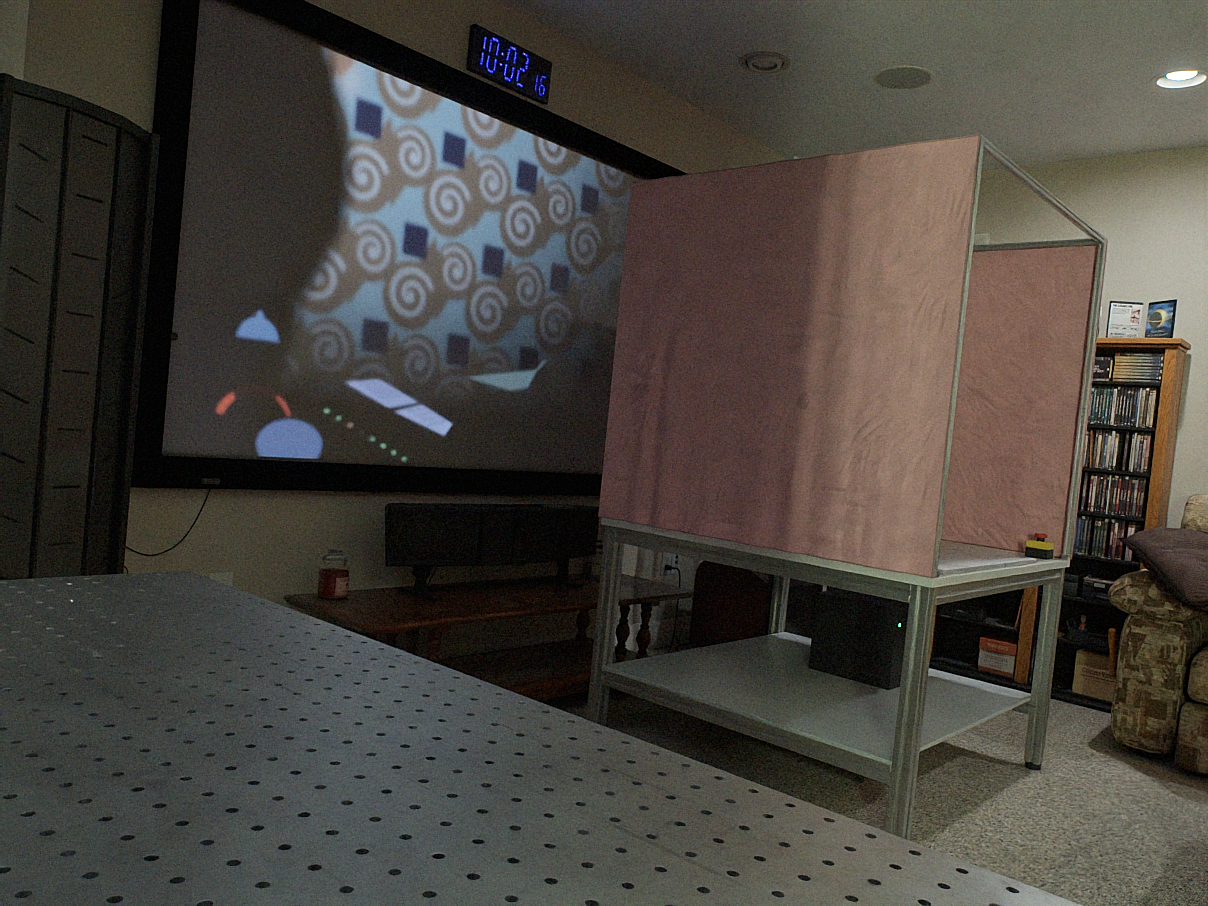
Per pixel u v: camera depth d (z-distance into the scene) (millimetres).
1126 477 3974
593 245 3729
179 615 850
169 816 451
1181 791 3002
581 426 3776
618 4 3222
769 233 2570
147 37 2431
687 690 2754
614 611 2966
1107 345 4028
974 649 4506
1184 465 4002
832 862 473
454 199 3199
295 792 493
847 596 3147
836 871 463
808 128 4281
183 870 402
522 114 3350
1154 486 3891
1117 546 3990
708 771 585
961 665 4390
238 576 2757
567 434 3720
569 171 3592
